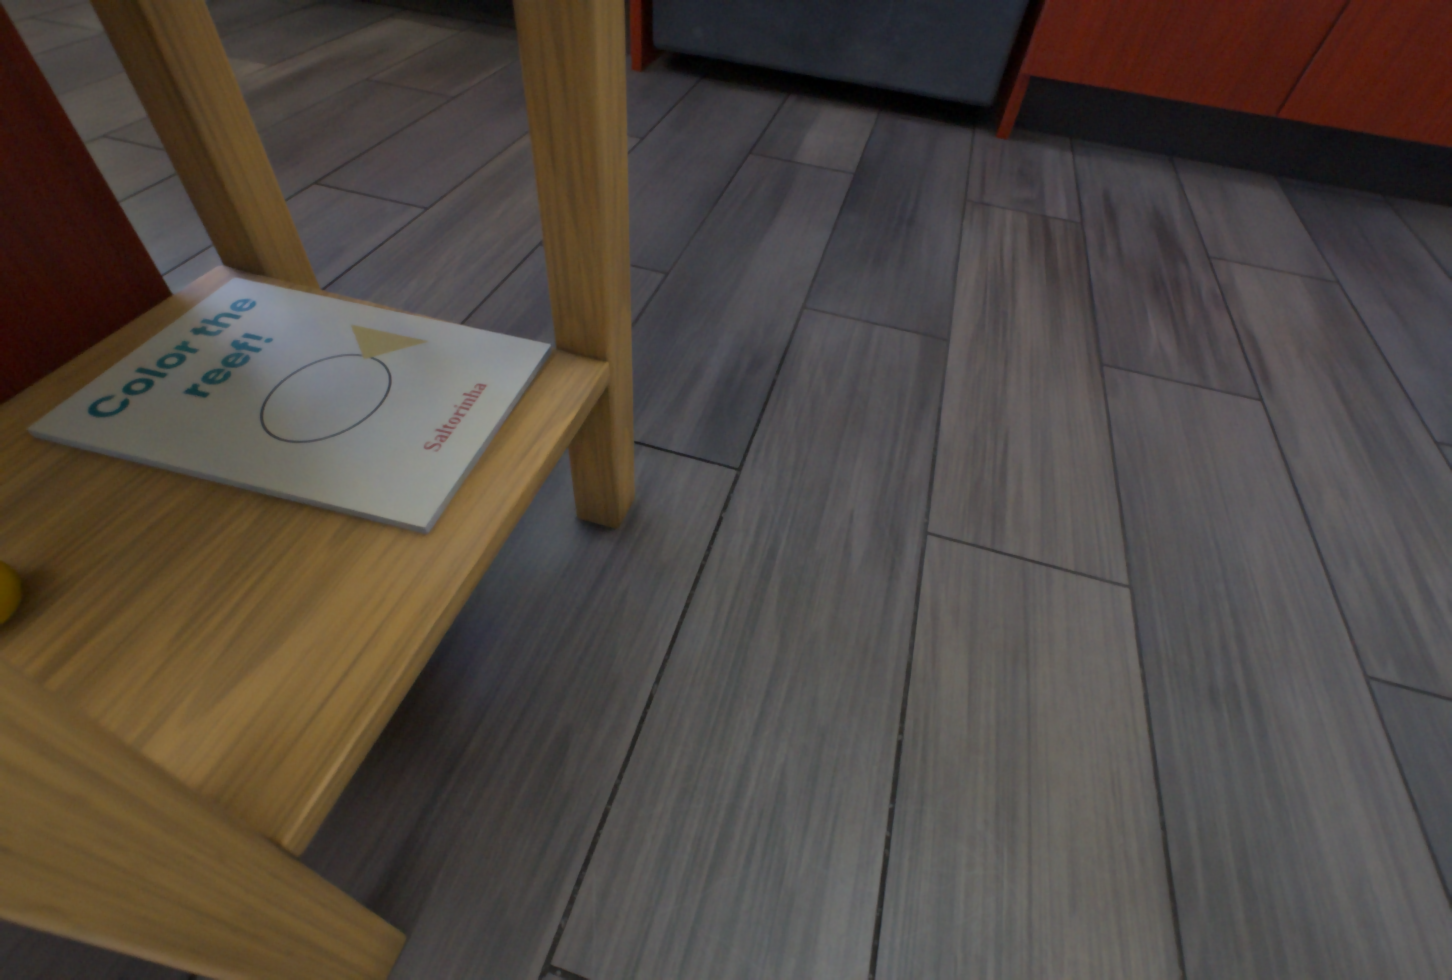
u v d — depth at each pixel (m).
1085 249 0.855
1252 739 0.433
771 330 0.689
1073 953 0.348
